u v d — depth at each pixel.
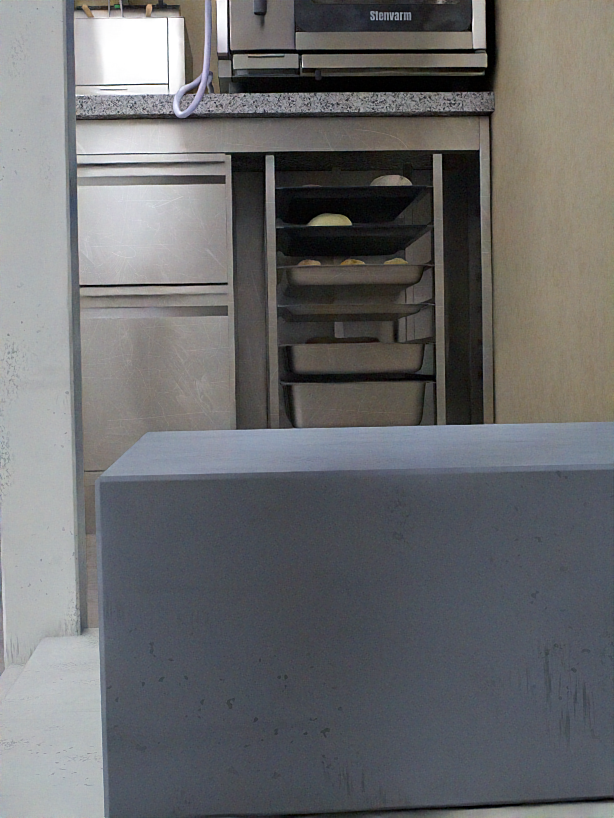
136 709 0.347
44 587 0.597
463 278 2.745
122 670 0.346
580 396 1.870
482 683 0.354
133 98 2.441
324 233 2.575
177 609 0.347
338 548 0.350
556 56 1.967
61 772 0.396
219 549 0.347
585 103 1.804
